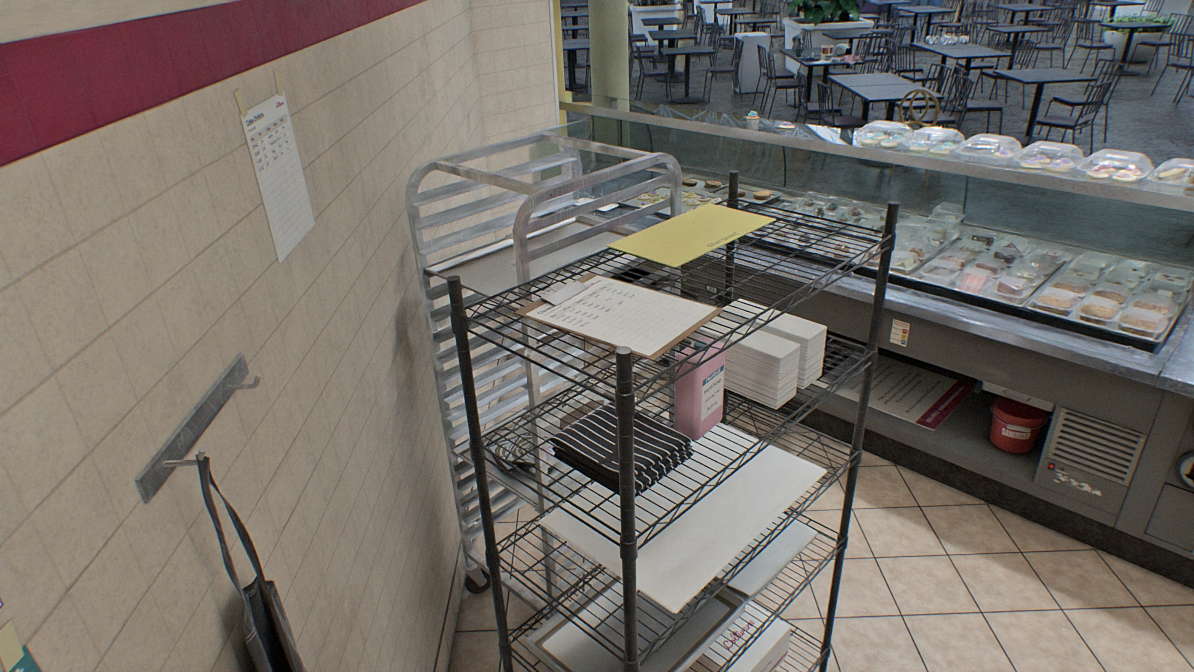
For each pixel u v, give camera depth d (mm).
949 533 3209
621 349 1124
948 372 3956
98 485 903
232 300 1251
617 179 4913
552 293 1460
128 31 996
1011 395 3232
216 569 1165
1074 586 2928
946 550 3123
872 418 3615
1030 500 3223
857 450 1974
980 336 3083
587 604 1919
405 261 2379
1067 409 2948
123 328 963
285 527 1420
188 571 1088
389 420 2132
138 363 991
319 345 1627
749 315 1741
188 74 1140
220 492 1187
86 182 904
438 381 2527
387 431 2108
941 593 2924
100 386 914
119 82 972
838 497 3440
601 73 8238
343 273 1798
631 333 1311
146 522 994
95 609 889
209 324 1174
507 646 1842
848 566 3066
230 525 1214
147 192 1026
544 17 4215
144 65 1028
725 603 1904
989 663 2640
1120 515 2952
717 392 1534
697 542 1702
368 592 1887
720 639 2220
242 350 1278
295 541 1462
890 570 3038
